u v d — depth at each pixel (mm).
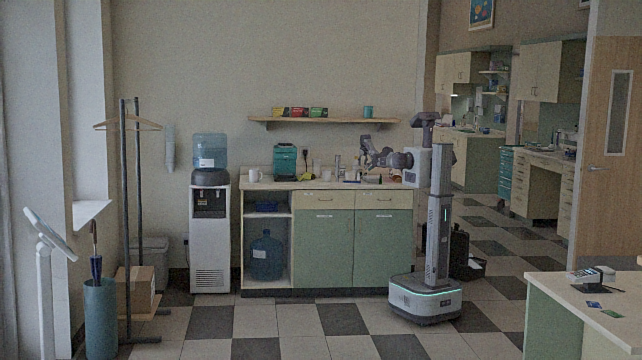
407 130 5251
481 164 9537
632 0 5274
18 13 3441
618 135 5460
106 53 4697
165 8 4884
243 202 5098
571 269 5661
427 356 3905
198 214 4803
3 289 3634
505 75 9426
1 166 3520
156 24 4897
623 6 5275
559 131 6781
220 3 4922
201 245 4849
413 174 4344
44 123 3549
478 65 10092
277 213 4822
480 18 10499
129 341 3997
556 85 7256
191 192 4777
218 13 4932
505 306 4806
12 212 3612
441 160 4238
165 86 4981
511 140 9488
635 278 3126
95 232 3621
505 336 4240
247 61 5017
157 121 5019
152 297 4213
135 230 5145
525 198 7467
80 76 4586
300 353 3910
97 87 4611
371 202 4784
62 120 3600
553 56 7331
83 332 4038
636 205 5298
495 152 9529
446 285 4414
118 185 5070
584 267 5355
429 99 13076
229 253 4888
